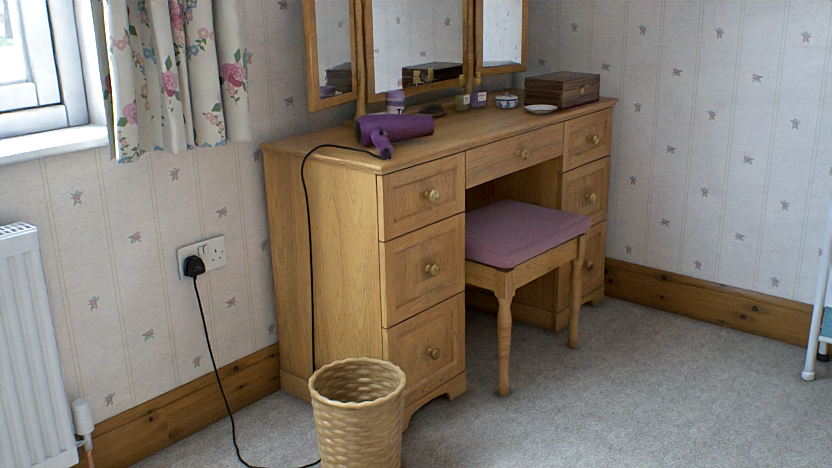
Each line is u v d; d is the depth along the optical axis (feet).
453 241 7.254
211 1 6.164
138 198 6.417
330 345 7.277
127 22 5.614
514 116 8.112
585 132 8.717
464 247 7.365
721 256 8.954
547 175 8.598
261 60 7.082
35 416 5.742
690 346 8.639
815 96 7.902
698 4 8.413
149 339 6.748
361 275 6.764
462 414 7.446
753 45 8.161
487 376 8.118
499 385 7.718
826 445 6.825
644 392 7.747
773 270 8.614
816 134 7.986
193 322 7.063
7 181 5.602
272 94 7.249
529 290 9.145
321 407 6.145
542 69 9.828
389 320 6.737
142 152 6.098
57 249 5.979
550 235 7.692
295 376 7.726
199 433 7.228
